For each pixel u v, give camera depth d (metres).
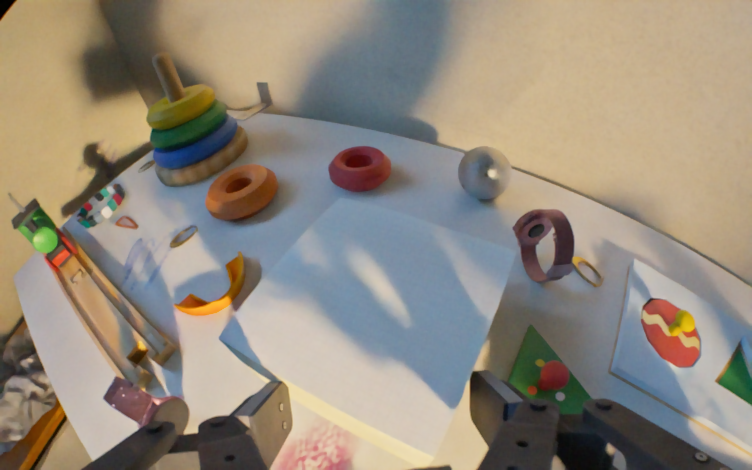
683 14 0.111
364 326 0.121
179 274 0.210
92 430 0.144
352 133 0.311
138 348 0.167
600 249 0.212
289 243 0.221
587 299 0.188
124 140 0.532
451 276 0.133
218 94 0.412
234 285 0.187
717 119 0.147
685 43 0.125
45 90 0.322
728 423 0.125
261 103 0.384
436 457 0.142
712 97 0.139
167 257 0.221
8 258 0.387
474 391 0.118
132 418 0.110
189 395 0.159
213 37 0.318
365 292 0.130
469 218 0.230
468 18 0.198
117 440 0.142
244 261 0.213
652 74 0.157
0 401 0.267
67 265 0.210
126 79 0.459
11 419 0.282
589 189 0.265
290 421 0.121
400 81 0.279
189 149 0.255
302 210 0.240
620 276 0.198
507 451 0.053
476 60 0.227
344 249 0.143
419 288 0.130
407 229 0.150
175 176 0.266
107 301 0.184
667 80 0.153
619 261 0.206
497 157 0.208
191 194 0.267
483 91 0.248
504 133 0.271
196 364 0.170
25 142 0.335
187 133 0.244
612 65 0.170
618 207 0.260
